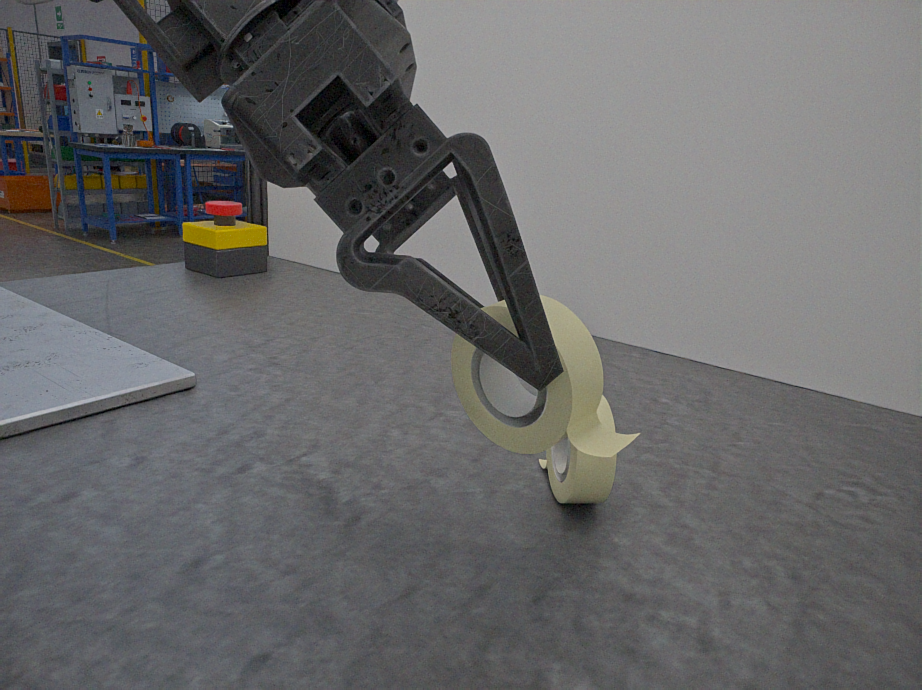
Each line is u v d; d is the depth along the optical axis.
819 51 0.478
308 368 0.496
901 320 0.482
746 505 0.347
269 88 0.156
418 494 0.334
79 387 0.406
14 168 8.328
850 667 0.240
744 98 0.513
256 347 0.534
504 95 0.638
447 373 0.507
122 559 0.270
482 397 0.250
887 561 0.306
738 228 0.536
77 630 0.232
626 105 0.569
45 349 0.465
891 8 0.448
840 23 0.467
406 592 0.263
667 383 0.520
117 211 6.493
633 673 0.230
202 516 0.303
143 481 0.328
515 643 0.240
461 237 0.703
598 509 0.333
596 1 0.566
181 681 0.214
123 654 0.223
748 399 0.498
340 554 0.283
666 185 0.563
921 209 0.461
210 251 0.751
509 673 0.227
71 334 0.500
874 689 0.231
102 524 0.292
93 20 10.893
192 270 0.784
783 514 0.340
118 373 0.432
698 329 0.572
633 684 0.226
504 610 0.257
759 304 0.538
